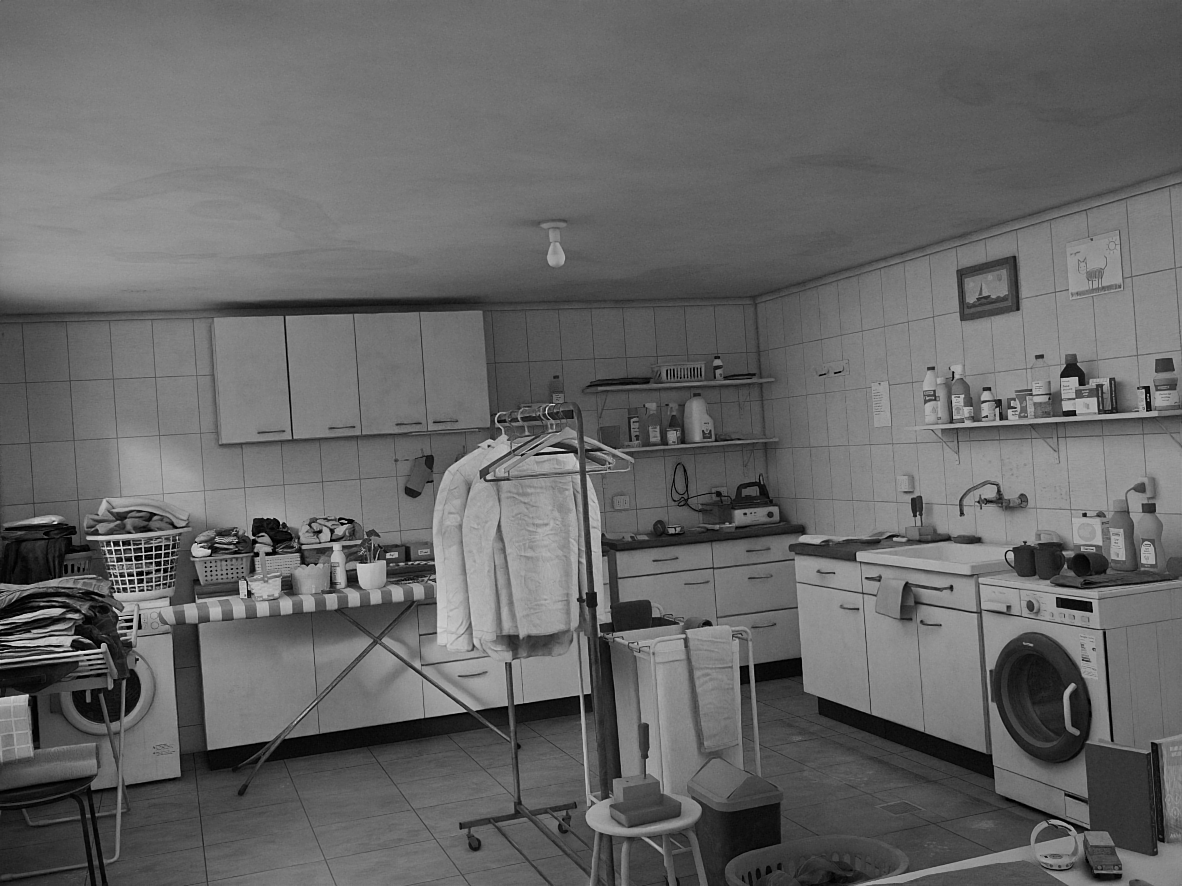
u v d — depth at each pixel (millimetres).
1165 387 4177
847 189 4111
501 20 2262
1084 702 3925
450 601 3924
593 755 5425
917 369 5729
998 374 5180
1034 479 5009
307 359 5963
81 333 5882
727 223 4616
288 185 3485
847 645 5485
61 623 4184
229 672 5596
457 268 5281
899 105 3066
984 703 4591
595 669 3399
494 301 6548
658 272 5848
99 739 5364
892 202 4412
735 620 6647
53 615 4136
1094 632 3891
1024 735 4197
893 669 5146
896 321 5866
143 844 4575
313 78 2528
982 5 2362
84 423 5875
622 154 3387
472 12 2211
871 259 5906
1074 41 2633
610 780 4264
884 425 6012
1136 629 3915
